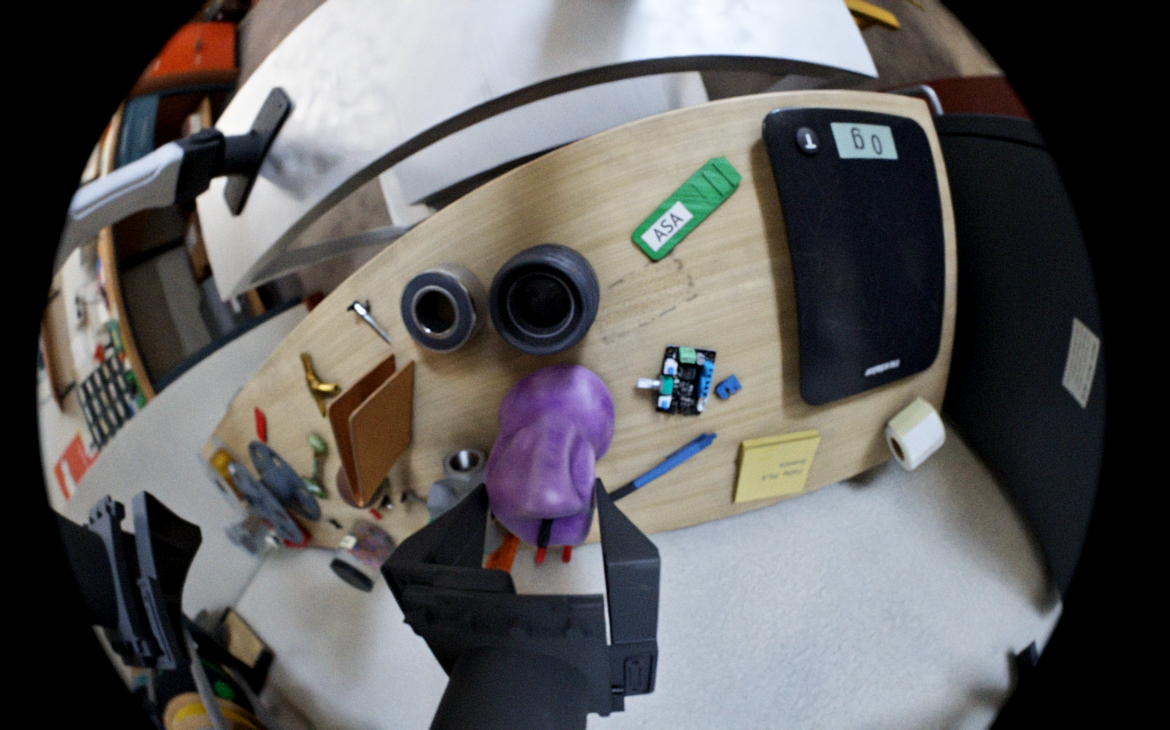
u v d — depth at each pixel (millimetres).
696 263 198
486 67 187
